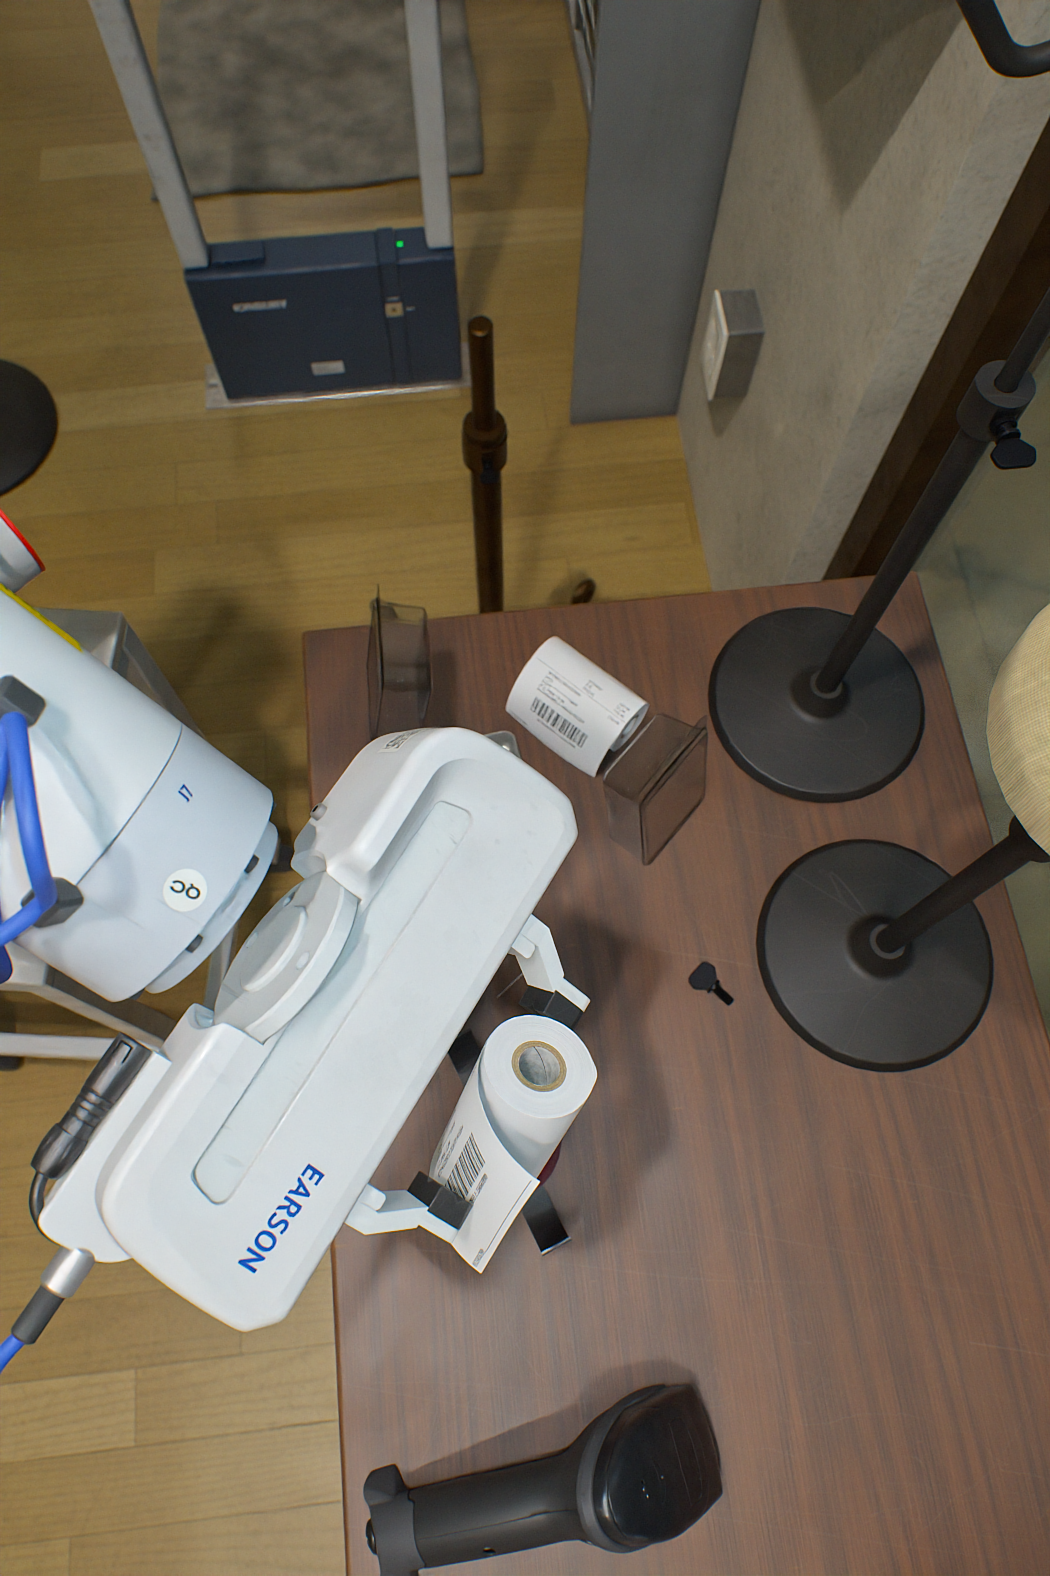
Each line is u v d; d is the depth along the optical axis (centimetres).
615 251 149.0
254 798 32.0
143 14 217.3
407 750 35.3
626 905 71.6
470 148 203.0
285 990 32.3
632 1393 59.6
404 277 162.7
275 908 37.4
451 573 171.1
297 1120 33.5
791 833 73.4
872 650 77.3
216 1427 128.8
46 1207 31.1
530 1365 61.9
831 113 103.5
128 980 30.3
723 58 125.1
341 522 174.4
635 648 78.4
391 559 172.0
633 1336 62.4
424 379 183.0
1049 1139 66.4
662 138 133.8
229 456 178.9
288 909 35.7
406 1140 66.2
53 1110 141.7
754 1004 69.3
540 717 74.4
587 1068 38.4
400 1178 65.4
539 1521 53.6
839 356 107.8
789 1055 68.1
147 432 180.6
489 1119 37.7
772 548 136.5
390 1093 35.1
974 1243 64.3
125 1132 32.1
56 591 169.6
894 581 60.6
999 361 47.5
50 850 28.0
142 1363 131.2
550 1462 55.6
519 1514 53.9
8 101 208.3
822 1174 65.6
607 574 171.1
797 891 70.9
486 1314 62.8
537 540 173.3
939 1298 63.2
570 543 173.2
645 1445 54.3
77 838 28.2
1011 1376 61.8
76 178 201.1
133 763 29.2
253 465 178.3
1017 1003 69.4
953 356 94.9
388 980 35.1
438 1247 64.1
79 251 194.7
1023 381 47.1
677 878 72.3
